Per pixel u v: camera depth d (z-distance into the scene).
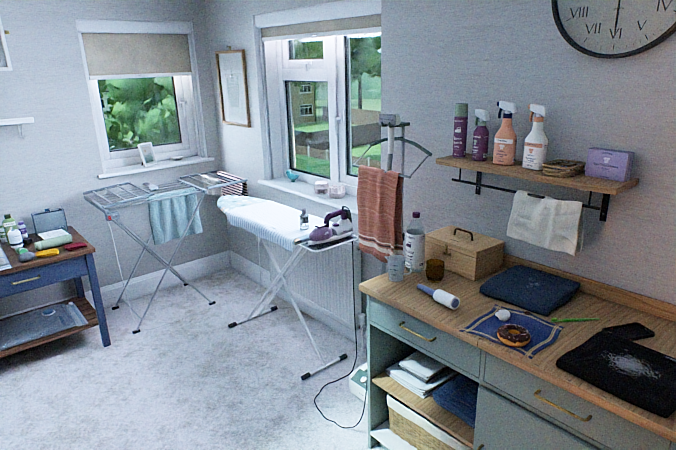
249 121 3.687
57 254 2.982
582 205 1.762
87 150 3.518
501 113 2.093
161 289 4.122
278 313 3.687
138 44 3.623
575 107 1.852
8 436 2.531
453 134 2.307
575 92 1.840
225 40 3.702
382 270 2.457
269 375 2.964
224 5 3.599
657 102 1.644
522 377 1.597
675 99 1.604
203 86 3.968
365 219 2.480
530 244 2.130
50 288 3.571
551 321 1.747
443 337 1.830
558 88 1.885
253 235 4.077
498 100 2.089
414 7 2.311
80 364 3.124
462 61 2.180
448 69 2.246
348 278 3.045
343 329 3.349
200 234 4.260
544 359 1.537
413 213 2.121
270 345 3.276
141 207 3.868
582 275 1.982
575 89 1.837
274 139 3.704
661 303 1.745
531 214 1.923
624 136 1.746
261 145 3.652
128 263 3.904
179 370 3.036
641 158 1.720
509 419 1.653
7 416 2.676
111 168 3.810
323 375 2.950
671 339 1.625
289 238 2.656
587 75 1.794
